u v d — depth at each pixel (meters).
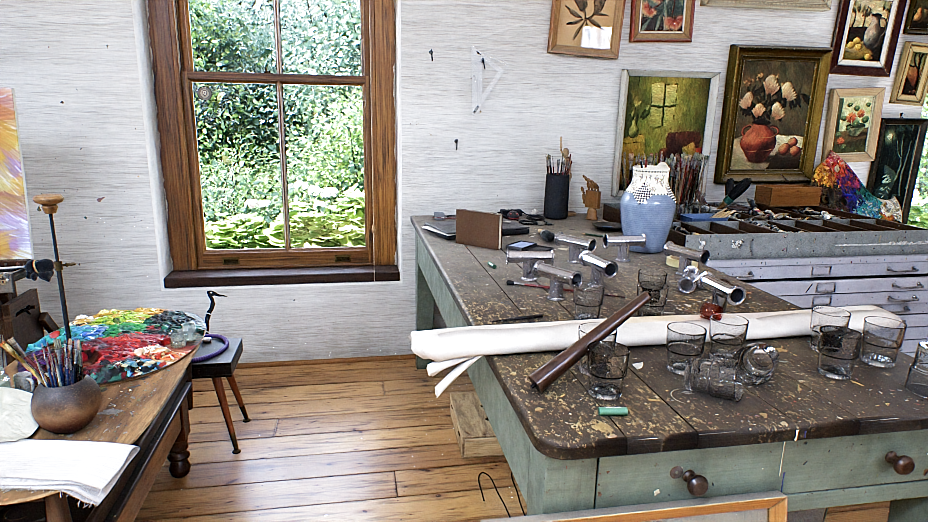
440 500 2.052
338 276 3.031
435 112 2.930
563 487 1.031
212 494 2.061
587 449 0.974
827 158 3.292
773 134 3.238
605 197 3.188
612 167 3.155
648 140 3.122
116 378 1.619
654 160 3.156
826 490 1.140
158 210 2.847
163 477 2.149
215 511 1.976
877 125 3.325
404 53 2.840
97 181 2.742
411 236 3.054
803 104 3.223
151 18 2.739
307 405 2.685
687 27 3.026
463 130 2.975
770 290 2.353
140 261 2.855
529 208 3.130
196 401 2.702
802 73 3.177
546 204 2.945
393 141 3.054
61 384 1.332
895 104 3.355
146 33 2.742
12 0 2.522
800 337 1.447
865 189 3.326
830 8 3.092
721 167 3.209
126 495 1.514
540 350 1.315
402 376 2.990
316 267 3.130
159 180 2.874
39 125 2.648
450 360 1.304
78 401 1.336
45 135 2.662
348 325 3.109
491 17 2.872
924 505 1.209
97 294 2.858
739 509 1.085
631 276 1.955
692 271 1.855
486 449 2.299
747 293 1.693
